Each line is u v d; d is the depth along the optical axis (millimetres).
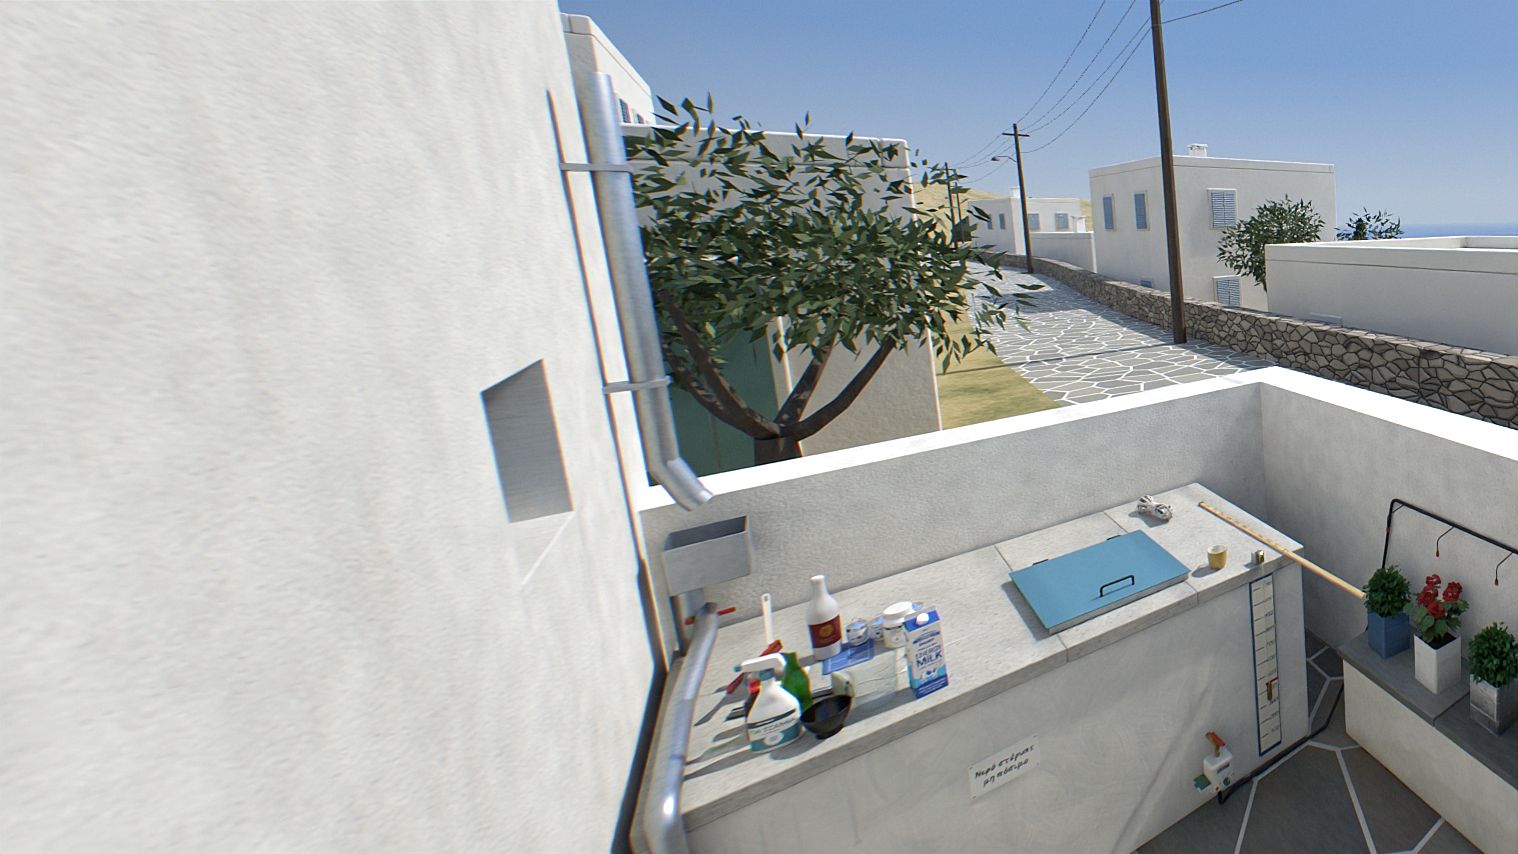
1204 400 3752
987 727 2153
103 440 580
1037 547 3008
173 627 617
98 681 548
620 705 1809
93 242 597
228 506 694
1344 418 3418
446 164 1286
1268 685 2889
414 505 1016
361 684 846
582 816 1454
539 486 1647
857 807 1929
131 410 608
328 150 941
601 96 2047
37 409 534
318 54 952
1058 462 3232
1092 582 2636
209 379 694
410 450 1028
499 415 1596
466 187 1357
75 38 609
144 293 638
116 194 625
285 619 744
